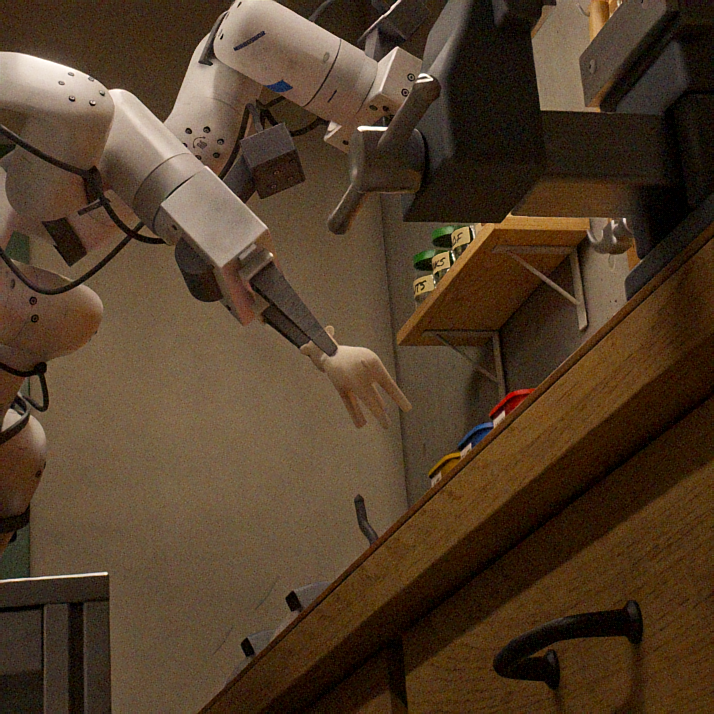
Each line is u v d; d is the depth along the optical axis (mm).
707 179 954
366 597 1460
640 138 978
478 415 3332
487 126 941
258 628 3539
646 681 1072
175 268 3782
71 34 3938
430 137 956
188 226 1852
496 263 2972
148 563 3542
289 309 1832
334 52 2015
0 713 1654
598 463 1124
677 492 1041
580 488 1170
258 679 1772
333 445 3707
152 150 1928
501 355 3224
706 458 1010
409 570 1364
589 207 989
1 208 2155
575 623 1083
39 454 2327
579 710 1158
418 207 978
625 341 1027
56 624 1313
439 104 945
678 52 983
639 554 1084
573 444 1090
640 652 1080
